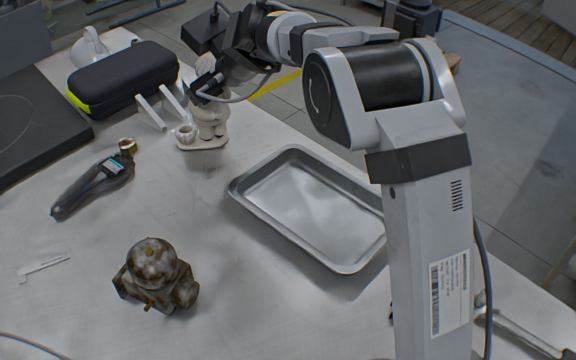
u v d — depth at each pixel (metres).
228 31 0.530
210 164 0.749
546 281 1.426
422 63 0.289
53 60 1.039
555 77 2.806
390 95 0.283
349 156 2.081
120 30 1.157
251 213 0.670
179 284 0.524
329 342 0.513
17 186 0.698
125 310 0.537
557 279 1.531
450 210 0.257
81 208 0.666
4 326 0.497
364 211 0.670
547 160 2.092
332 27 0.363
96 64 0.860
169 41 2.957
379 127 0.265
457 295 0.268
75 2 3.665
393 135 0.258
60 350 0.483
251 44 0.502
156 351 0.496
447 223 0.257
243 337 0.517
